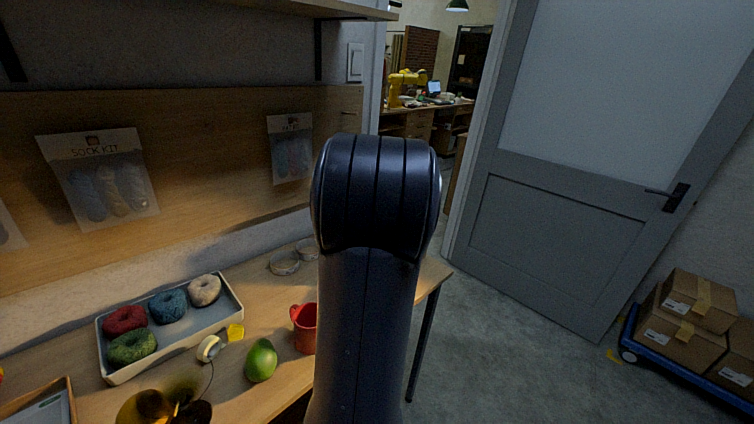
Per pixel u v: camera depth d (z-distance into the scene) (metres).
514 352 1.713
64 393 0.591
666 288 1.640
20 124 0.530
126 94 0.614
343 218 0.195
